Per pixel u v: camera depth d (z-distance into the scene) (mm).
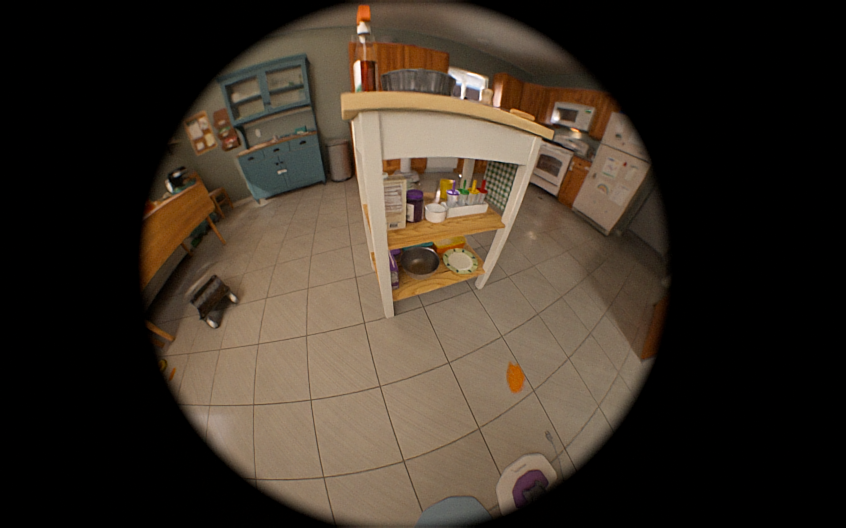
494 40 1232
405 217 609
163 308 724
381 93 241
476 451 427
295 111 1713
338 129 2169
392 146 349
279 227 1558
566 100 1554
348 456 418
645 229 1663
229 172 1829
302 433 455
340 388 621
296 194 2229
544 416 474
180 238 735
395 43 1406
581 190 1776
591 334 713
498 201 804
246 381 558
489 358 715
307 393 584
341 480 345
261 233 1497
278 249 1293
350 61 1331
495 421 505
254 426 423
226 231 1605
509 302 940
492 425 494
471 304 942
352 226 1504
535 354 696
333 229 1478
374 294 993
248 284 1006
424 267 923
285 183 2102
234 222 1766
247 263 1168
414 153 376
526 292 987
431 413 557
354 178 2557
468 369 686
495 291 1002
